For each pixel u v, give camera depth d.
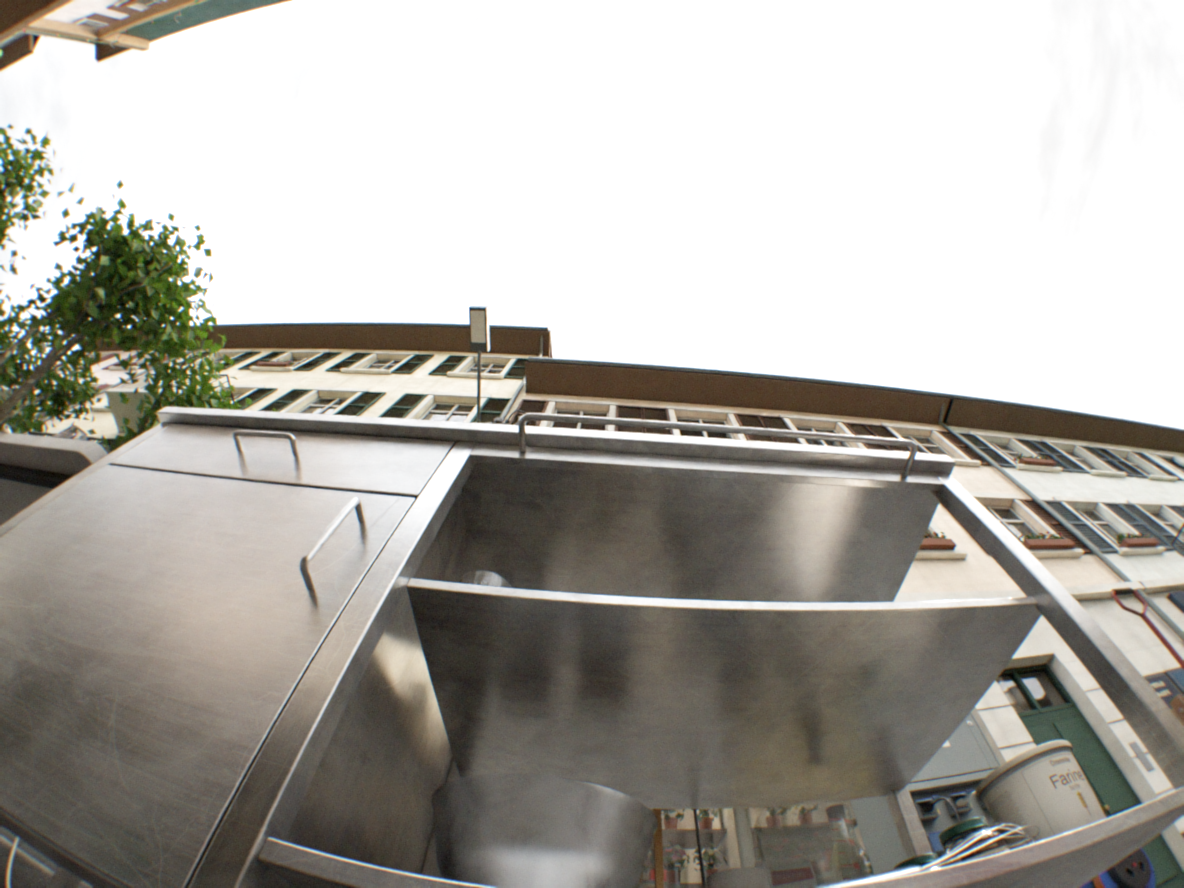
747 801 0.766
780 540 0.889
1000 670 0.596
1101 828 0.246
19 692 0.270
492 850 0.332
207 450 0.717
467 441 0.808
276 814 0.266
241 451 0.723
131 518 0.529
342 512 0.535
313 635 0.414
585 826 0.354
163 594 0.424
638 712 0.627
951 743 1.336
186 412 0.802
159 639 0.371
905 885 0.245
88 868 0.189
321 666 0.385
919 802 1.165
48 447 0.671
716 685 0.595
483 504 0.869
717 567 0.922
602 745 0.671
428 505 0.630
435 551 0.731
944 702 0.628
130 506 0.552
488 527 0.892
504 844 0.334
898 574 0.927
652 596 0.961
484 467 0.833
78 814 0.208
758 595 0.955
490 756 0.703
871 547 0.894
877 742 0.675
